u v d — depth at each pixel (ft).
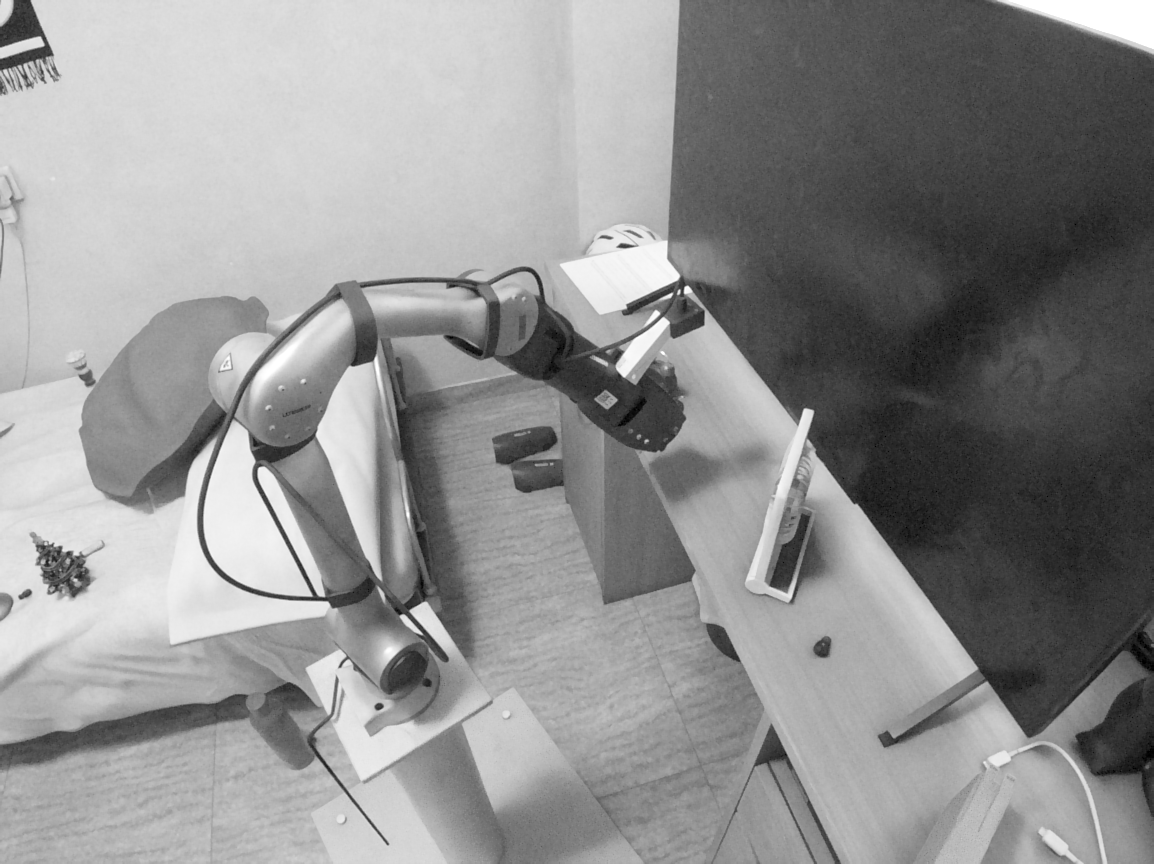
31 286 5.301
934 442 2.252
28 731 4.154
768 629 2.617
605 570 5.229
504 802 4.379
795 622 2.634
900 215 2.171
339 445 4.295
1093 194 1.485
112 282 5.510
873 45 2.085
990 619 2.135
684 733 4.738
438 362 7.022
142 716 4.851
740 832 3.189
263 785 4.495
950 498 2.227
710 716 4.823
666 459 3.308
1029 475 1.871
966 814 1.790
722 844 3.548
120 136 4.821
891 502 2.560
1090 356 1.596
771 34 2.622
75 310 5.556
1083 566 1.734
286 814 4.354
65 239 5.161
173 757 4.625
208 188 5.279
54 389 5.474
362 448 4.368
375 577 1.750
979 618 2.187
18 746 4.630
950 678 2.426
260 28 4.661
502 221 6.221
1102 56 1.365
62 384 5.521
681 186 3.836
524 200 6.148
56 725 4.210
